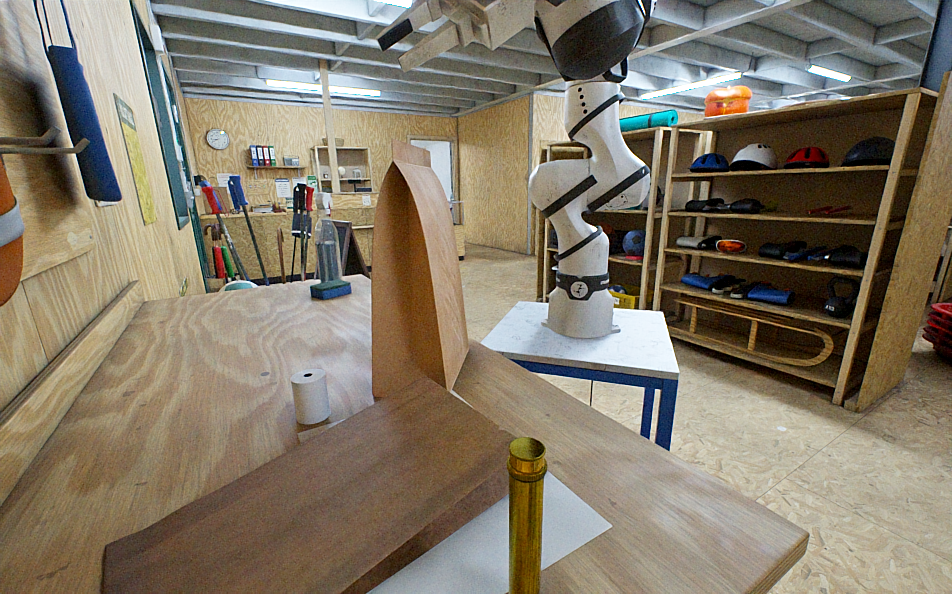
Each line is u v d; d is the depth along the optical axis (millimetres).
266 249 4915
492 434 409
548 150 3544
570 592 292
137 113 1690
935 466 1603
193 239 3264
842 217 2029
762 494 1479
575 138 870
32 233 564
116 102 1305
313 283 1287
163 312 1006
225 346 774
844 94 6842
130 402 573
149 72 2782
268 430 498
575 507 368
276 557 310
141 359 722
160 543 335
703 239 2675
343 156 7067
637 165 827
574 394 2217
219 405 559
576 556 320
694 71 5650
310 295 1140
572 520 354
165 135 2898
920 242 1864
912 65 5140
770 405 2065
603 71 458
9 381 472
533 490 248
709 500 373
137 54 2004
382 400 482
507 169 6886
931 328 2622
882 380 2057
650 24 4155
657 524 348
